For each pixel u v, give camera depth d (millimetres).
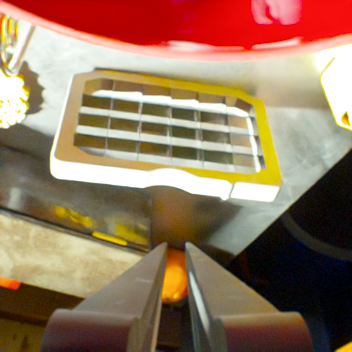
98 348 104
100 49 325
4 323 480
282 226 1064
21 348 472
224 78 344
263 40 160
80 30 152
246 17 167
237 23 165
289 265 1525
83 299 519
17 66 247
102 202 402
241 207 451
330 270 1674
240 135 318
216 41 161
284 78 344
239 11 168
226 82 346
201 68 337
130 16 162
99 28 155
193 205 448
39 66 334
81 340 105
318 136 386
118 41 154
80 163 268
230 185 279
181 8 168
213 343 121
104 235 377
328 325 1378
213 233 480
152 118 370
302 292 1441
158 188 430
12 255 382
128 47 155
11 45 232
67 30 150
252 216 461
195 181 279
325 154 401
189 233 480
